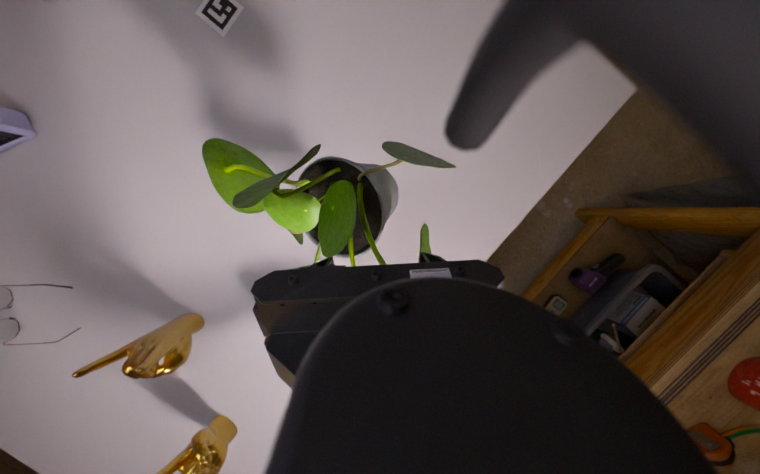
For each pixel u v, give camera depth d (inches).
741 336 24.82
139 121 22.66
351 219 7.64
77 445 26.59
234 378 25.59
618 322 41.27
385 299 2.06
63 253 24.14
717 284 27.37
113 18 21.66
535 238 55.31
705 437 24.60
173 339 20.66
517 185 23.17
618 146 52.91
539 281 49.69
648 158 53.17
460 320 2.09
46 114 22.63
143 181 23.29
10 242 24.03
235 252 24.04
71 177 23.28
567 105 22.32
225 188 11.80
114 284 24.48
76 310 24.81
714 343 24.79
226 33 21.76
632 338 45.57
